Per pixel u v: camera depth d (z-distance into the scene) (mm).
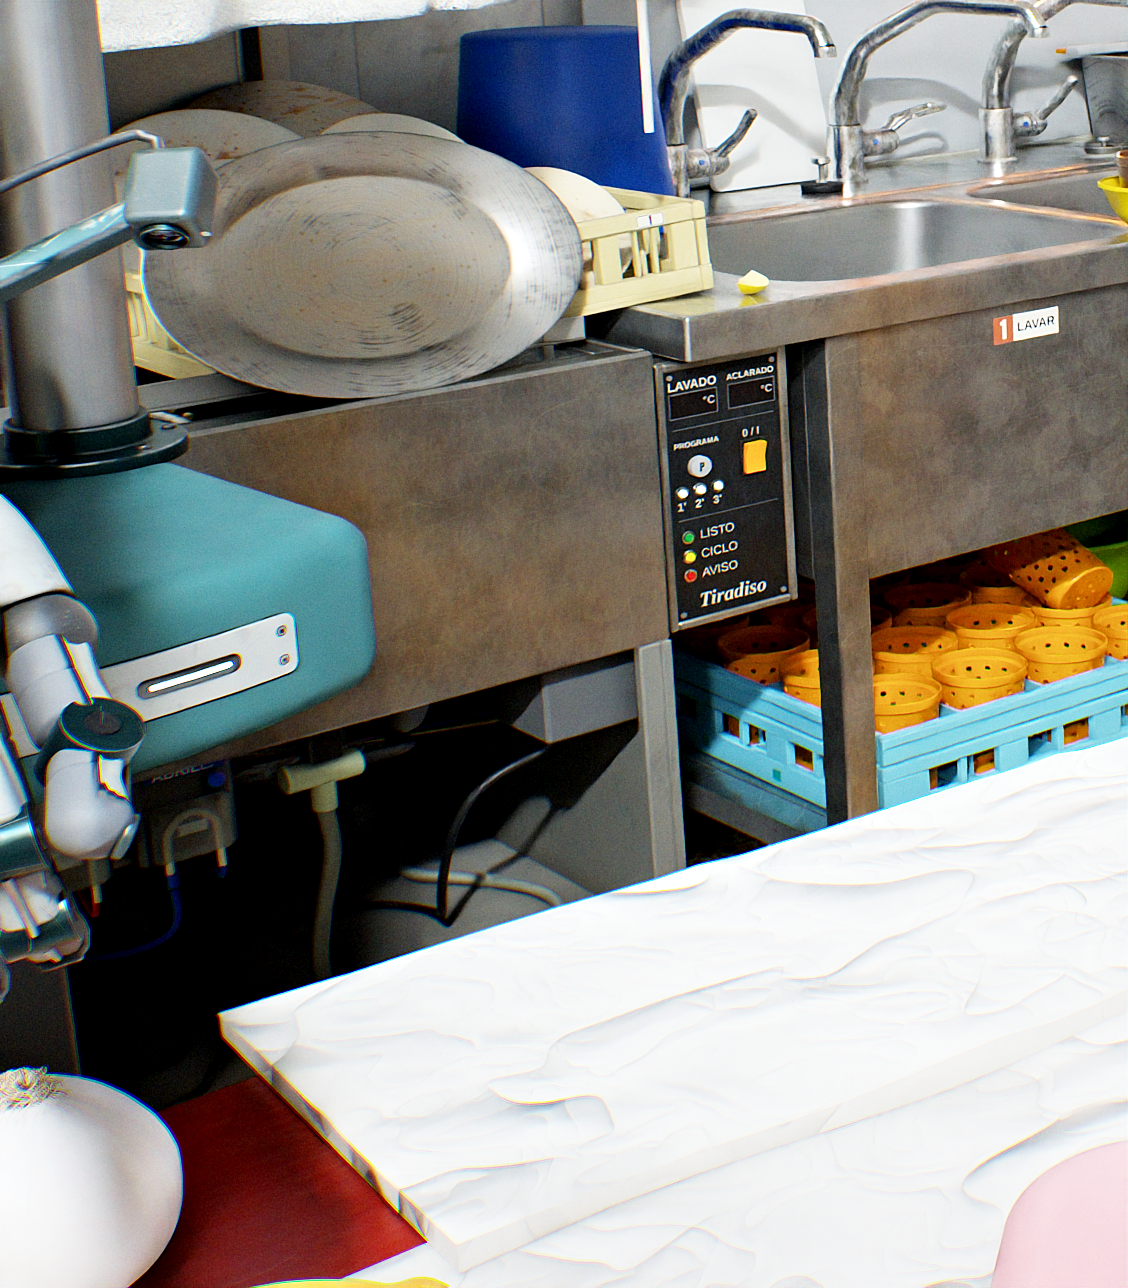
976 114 3345
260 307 1960
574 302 2180
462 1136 741
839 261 2875
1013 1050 796
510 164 2124
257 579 864
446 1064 783
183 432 1039
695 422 2218
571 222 2143
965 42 3313
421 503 2003
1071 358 2520
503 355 2061
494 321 2076
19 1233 629
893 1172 731
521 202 2123
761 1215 709
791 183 3065
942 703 2573
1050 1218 579
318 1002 833
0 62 968
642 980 846
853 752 2385
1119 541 3312
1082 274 2489
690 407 2212
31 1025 1024
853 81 3025
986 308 2429
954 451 2426
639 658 2178
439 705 2561
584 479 2110
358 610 911
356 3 1817
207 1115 774
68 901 468
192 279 1922
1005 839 964
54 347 993
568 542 2107
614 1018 815
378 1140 739
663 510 2206
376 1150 733
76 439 998
